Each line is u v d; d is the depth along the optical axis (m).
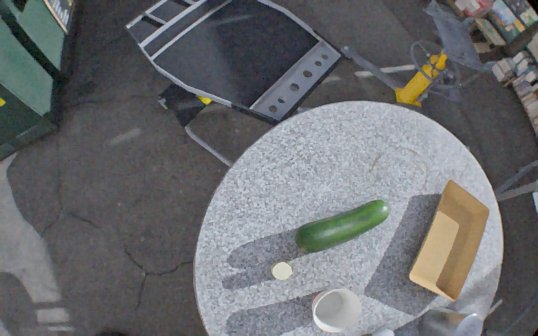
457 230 0.419
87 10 1.940
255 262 0.399
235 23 0.978
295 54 0.943
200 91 0.861
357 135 0.458
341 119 0.465
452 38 1.012
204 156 1.586
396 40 1.907
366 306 0.384
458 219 0.425
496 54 2.026
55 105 1.589
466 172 0.451
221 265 0.396
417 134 0.465
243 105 0.879
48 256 1.371
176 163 1.570
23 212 1.432
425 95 1.532
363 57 1.828
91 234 1.434
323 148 0.450
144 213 1.486
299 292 0.389
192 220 1.489
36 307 1.257
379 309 0.383
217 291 0.385
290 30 0.976
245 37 0.958
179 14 0.963
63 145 1.573
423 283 0.376
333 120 0.464
